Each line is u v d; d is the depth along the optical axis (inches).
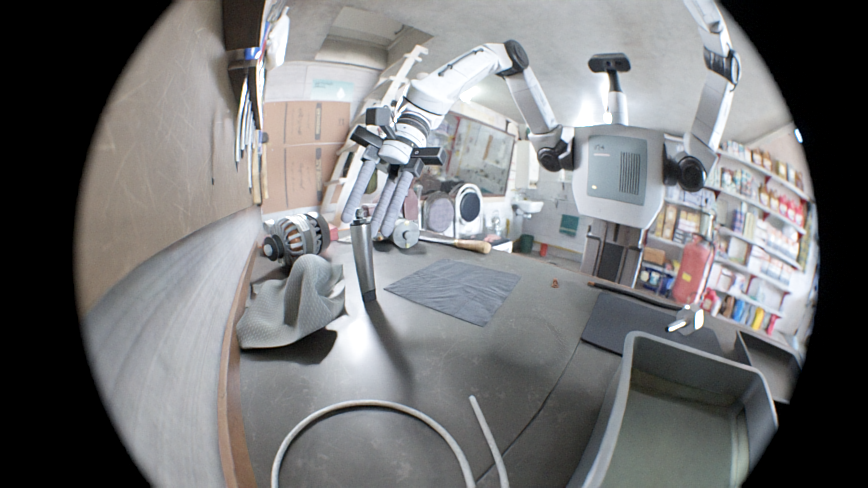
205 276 6.23
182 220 2.99
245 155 14.42
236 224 14.82
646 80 29.70
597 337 8.69
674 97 28.53
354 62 44.01
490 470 3.92
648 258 68.45
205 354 4.19
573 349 8.41
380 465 3.97
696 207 51.90
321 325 8.67
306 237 17.01
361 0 18.71
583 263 30.75
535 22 25.35
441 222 79.31
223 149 6.90
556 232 123.07
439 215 77.59
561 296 13.21
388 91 39.45
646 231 80.86
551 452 4.13
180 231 2.86
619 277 26.05
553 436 4.65
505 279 15.85
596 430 3.89
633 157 16.09
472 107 83.50
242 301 10.09
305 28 21.90
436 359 8.43
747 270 28.95
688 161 10.88
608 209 20.12
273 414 4.60
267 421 4.23
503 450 4.50
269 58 14.26
